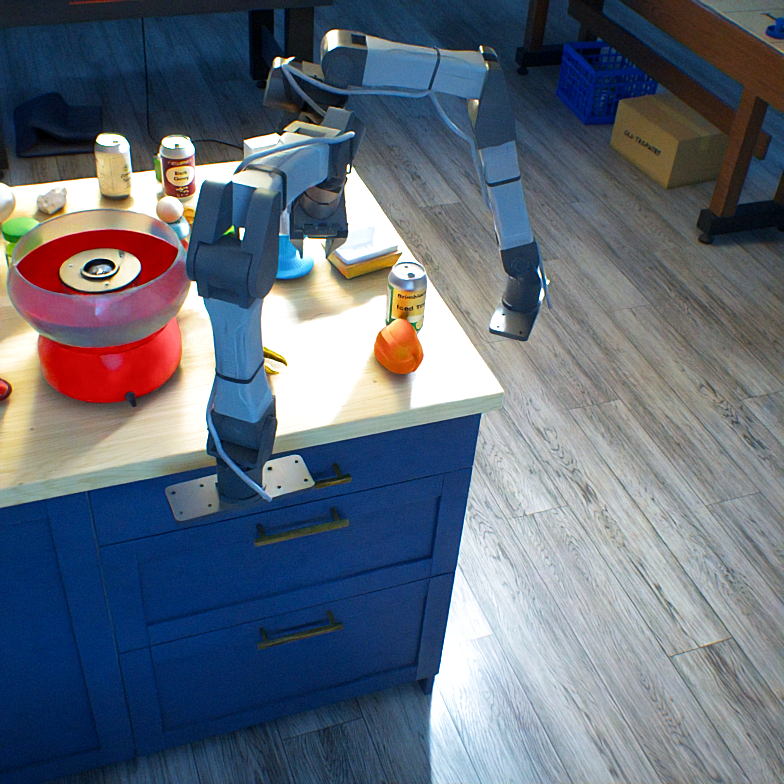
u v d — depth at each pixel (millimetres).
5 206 1882
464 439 1708
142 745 1946
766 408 3075
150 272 1621
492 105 1514
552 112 4627
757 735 2202
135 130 4229
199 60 4834
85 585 1613
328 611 1879
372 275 1864
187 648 1805
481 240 3721
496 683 2266
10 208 1894
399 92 1502
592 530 2643
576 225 3850
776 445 2947
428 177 4068
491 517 2656
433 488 1761
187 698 1913
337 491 1680
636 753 2151
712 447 2922
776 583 2541
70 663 1733
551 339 3277
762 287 3600
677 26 3629
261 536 1642
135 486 1517
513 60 5079
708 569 2563
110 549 1582
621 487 2772
